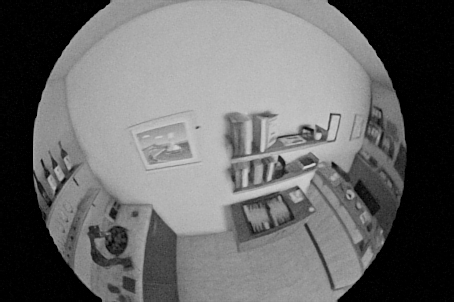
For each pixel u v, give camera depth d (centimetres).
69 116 43.0
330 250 68.9
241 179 85.9
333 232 75.9
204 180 102.4
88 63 29.9
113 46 33.2
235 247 138.4
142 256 60.6
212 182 104.8
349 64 48.5
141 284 36.9
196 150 85.5
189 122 74.5
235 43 51.4
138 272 45.3
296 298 40.9
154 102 64.5
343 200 64.8
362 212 42.1
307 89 70.3
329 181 89.2
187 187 104.3
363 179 112.8
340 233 63.7
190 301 63.1
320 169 105.4
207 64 57.7
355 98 73.7
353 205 54.4
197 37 46.7
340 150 116.9
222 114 75.8
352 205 55.1
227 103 72.4
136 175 90.5
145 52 45.3
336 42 36.8
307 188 142.8
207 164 94.2
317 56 52.9
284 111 79.2
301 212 98.4
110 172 84.5
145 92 59.8
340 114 82.9
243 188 89.6
